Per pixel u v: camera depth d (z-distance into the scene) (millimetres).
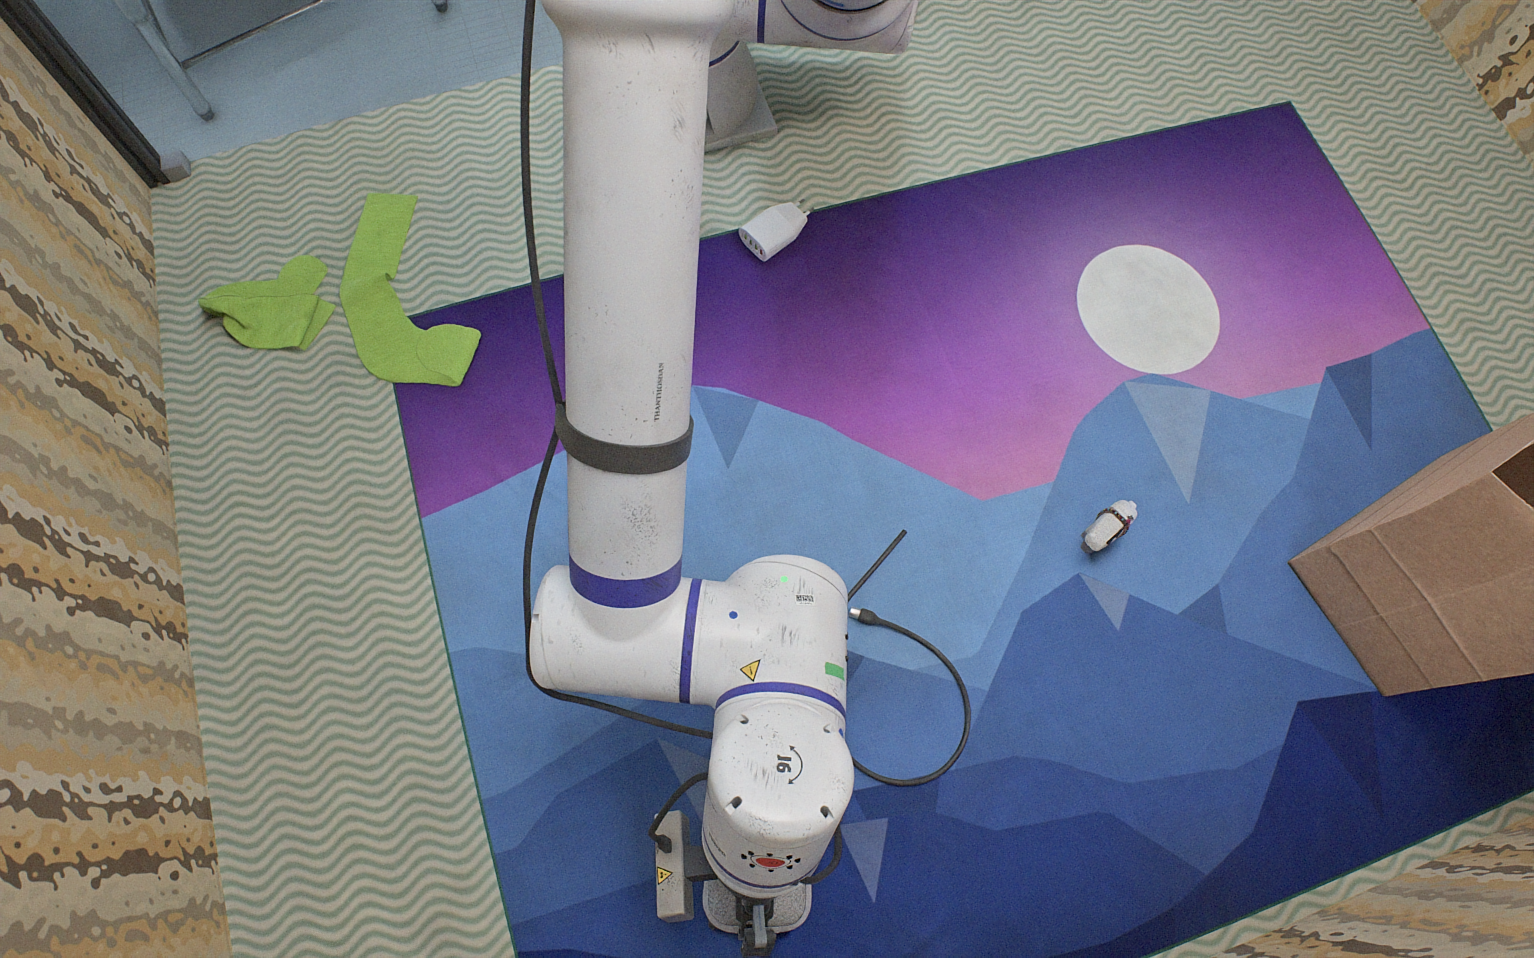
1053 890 899
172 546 1003
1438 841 911
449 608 994
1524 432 842
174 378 1088
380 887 899
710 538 1022
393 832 917
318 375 1089
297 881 900
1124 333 1110
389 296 1118
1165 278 1137
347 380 1087
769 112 1200
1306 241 1159
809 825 592
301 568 1009
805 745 624
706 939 885
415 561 1013
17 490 753
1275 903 892
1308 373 1094
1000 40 1268
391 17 2277
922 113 1222
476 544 1019
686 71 504
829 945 883
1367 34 1288
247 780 932
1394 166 1205
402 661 976
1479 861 844
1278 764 939
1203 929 885
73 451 855
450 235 1155
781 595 709
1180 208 1173
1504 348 1110
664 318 571
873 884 902
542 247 1148
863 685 969
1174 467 1051
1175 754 943
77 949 662
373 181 1184
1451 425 1072
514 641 983
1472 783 930
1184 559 1015
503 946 882
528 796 930
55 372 858
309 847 911
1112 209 1171
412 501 1036
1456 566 802
